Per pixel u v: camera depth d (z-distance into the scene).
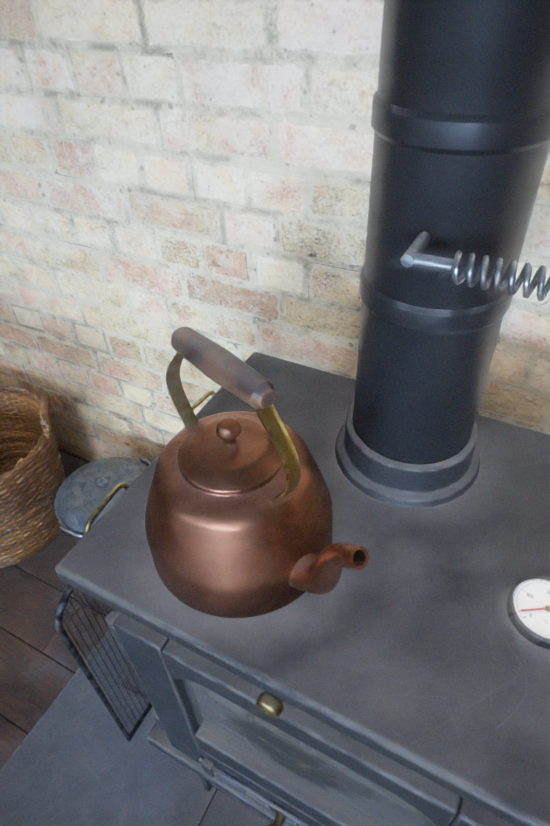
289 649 0.469
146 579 0.525
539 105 0.347
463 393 0.503
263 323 1.103
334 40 0.730
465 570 0.519
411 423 0.523
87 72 0.941
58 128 1.041
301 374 0.750
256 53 0.790
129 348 1.367
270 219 0.946
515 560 0.525
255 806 0.772
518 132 0.350
